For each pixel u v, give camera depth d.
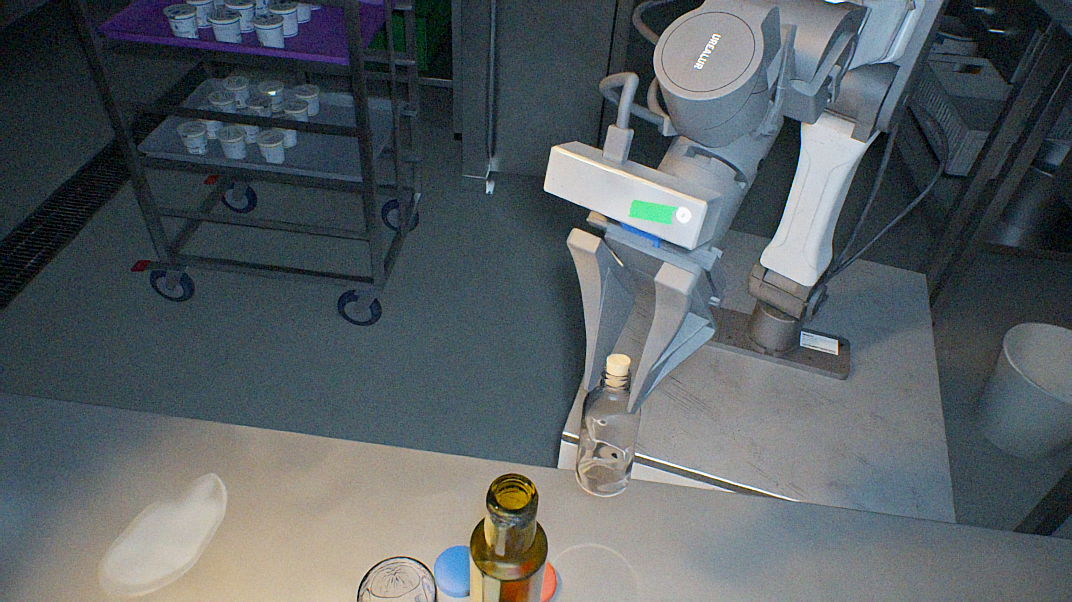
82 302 2.111
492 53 2.325
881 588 0.636
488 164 2.673
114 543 0.626
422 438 1.828
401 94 3.149
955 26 2.902
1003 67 1.926
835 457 0.835
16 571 0.603
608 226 0.428
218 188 2.269
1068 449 1.923
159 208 1.935
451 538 0.647
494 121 2.556
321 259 2.313
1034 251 2.154
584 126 2.526
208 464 0.689
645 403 0.878
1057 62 1.842
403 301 2.192
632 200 0.370
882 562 0.655
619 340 0.954
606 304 0.469
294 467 0.692
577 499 0.684
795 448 0.841
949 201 2.311
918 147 2.556
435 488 0.684
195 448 0.701
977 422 1.964
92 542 0.625
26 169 2.579
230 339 2.038
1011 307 2.337
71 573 0.604
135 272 2.218
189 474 0.679
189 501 0.659
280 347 2.026
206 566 0.615
